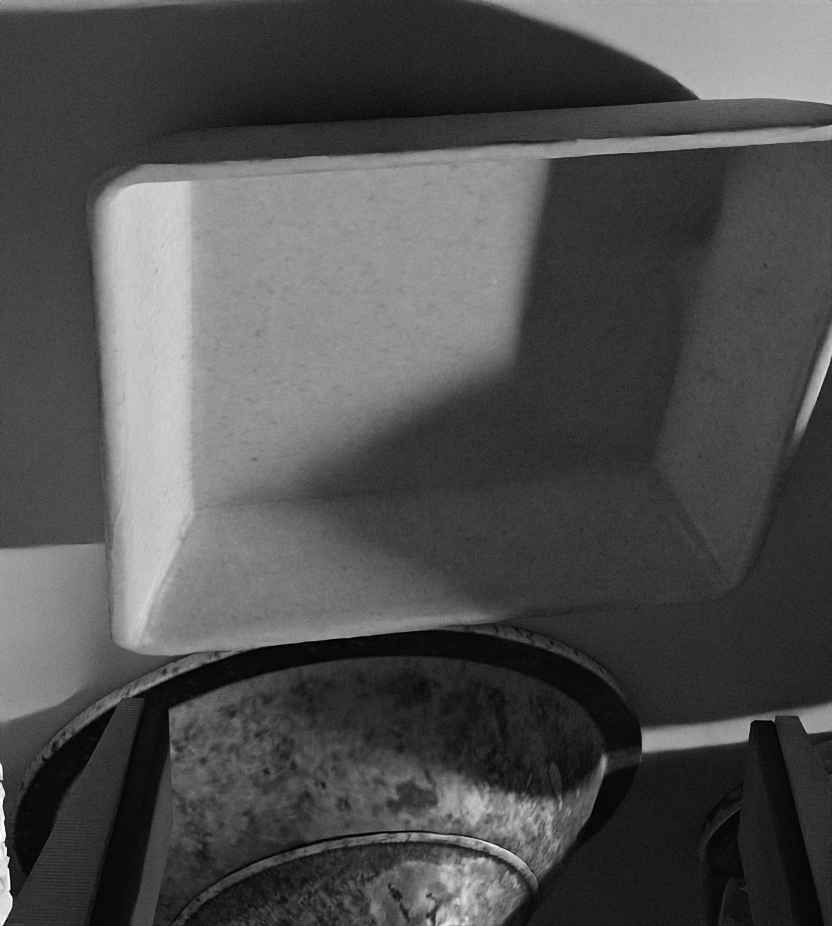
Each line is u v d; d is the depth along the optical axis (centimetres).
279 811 30.0
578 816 32.9
